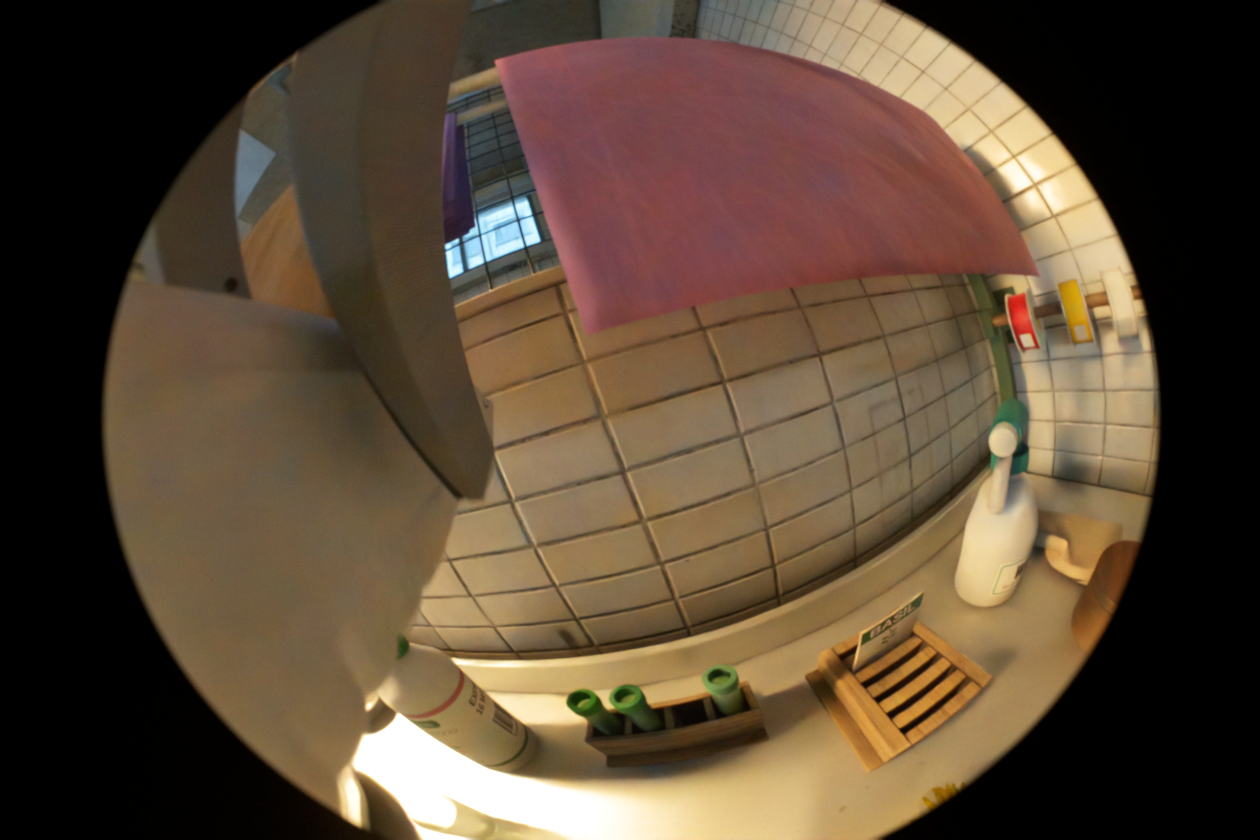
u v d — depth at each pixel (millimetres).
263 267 51
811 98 55
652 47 53
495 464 229
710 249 60
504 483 230
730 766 78
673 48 53
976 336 228
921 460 233
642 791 66
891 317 226
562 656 239
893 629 109
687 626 238
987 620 73
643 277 61
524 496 230
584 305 61
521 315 224
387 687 82
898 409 230
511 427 228
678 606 236
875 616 174
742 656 197
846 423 230
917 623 114
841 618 197
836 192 59
